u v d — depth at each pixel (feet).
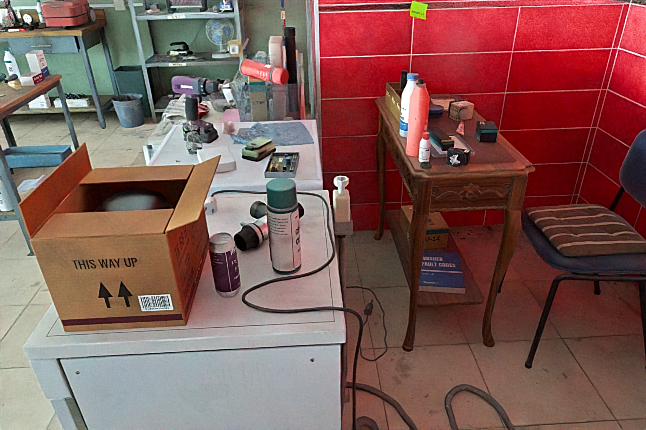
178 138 5.998
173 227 2.705
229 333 2.976
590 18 7.562
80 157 3.306
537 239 6.004
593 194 8.669
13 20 13.385
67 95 15.318
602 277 5.573
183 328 3.020
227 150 5.286
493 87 8.028
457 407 5.743
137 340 2.941
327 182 8.736
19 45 13.438
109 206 3.077
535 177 8.910
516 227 5.574
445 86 7.976
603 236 5.765
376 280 7.922
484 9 7.413
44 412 5.799
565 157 8.738
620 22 7.616
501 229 9.232
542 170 8.846
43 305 7.537
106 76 15.845
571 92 8.140
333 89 7.901
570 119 8.381
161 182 3.579
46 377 3.052
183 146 5.756
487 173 5.202
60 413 3.222
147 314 2.973
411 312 6.307
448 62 7.783
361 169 8.642
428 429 5.493
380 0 7.271
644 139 6.008
